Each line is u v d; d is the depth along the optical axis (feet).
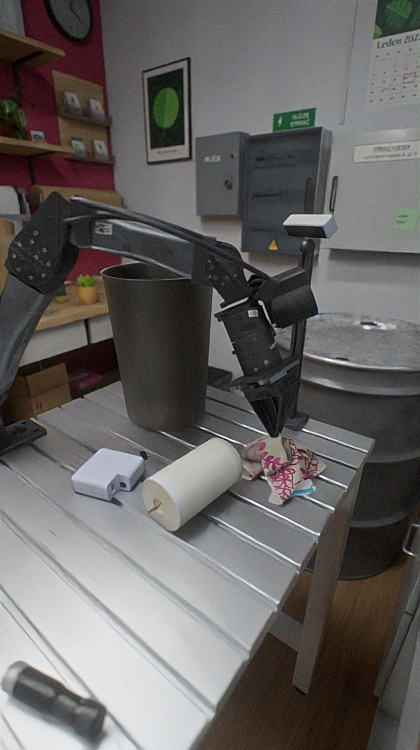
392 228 4.466
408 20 4.020
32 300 1.632
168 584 1.337
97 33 6.353
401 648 2.606
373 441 2.205
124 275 2.387
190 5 5.368
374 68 4.359
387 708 2.870
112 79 6.628
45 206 1.451
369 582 4.337
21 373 5.603
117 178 7.357
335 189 4.694
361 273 5.262
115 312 1.964
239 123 5.556
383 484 3.787
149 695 1.014
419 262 4.789
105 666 1.082
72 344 4.974
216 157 5.655
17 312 1.657
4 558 1.432
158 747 0.908
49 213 1.462
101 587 1.323
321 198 5.103
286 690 3.317
